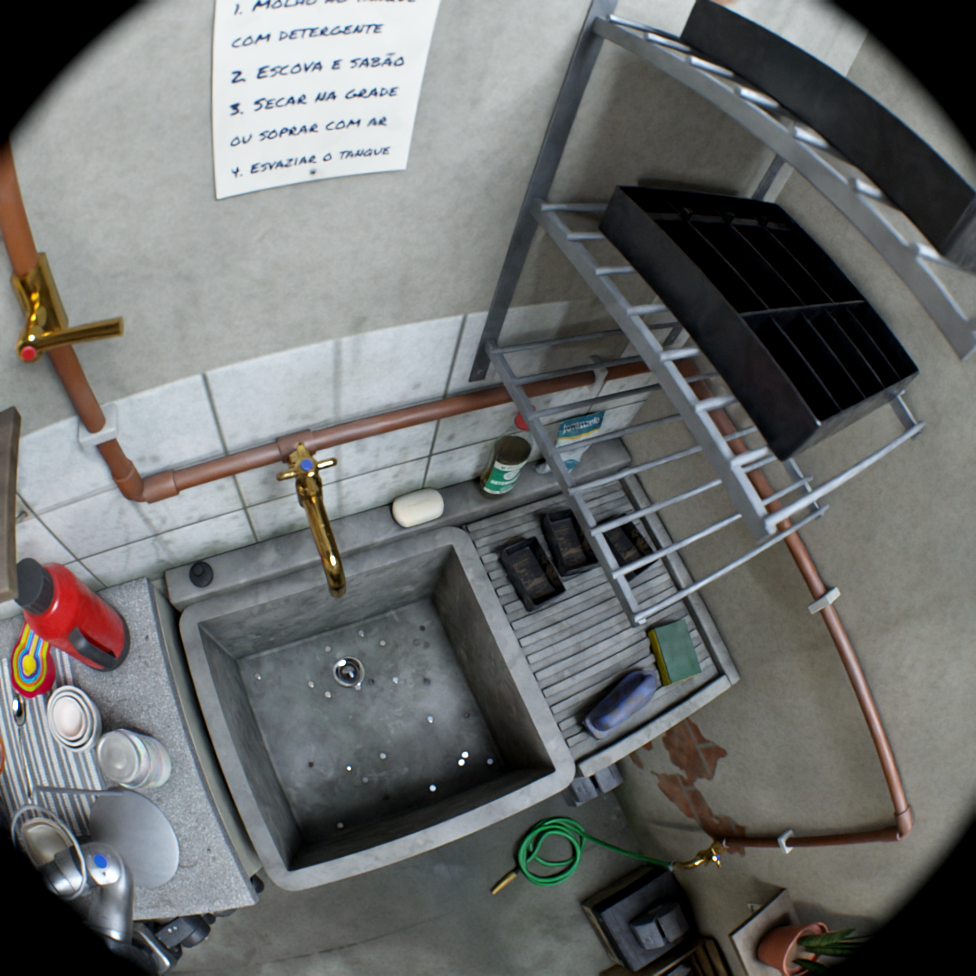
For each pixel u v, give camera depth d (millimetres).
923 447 516
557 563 983
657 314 775
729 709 994
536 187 474
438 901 1292
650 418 1035
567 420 920
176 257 368
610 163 479
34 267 262
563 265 600
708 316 385
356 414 685
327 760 953
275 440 652
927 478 518
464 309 601
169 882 532
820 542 720
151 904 497
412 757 996
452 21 286
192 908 520
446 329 619
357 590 961
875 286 519
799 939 673
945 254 187
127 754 524
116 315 378
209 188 331
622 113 421
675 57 268
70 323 351
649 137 459
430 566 1015
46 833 451
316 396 618
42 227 260
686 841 1223
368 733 1001
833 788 726
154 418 510
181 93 246
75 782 557
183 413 529
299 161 349
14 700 570
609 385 914
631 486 1095
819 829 756
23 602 452
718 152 503
